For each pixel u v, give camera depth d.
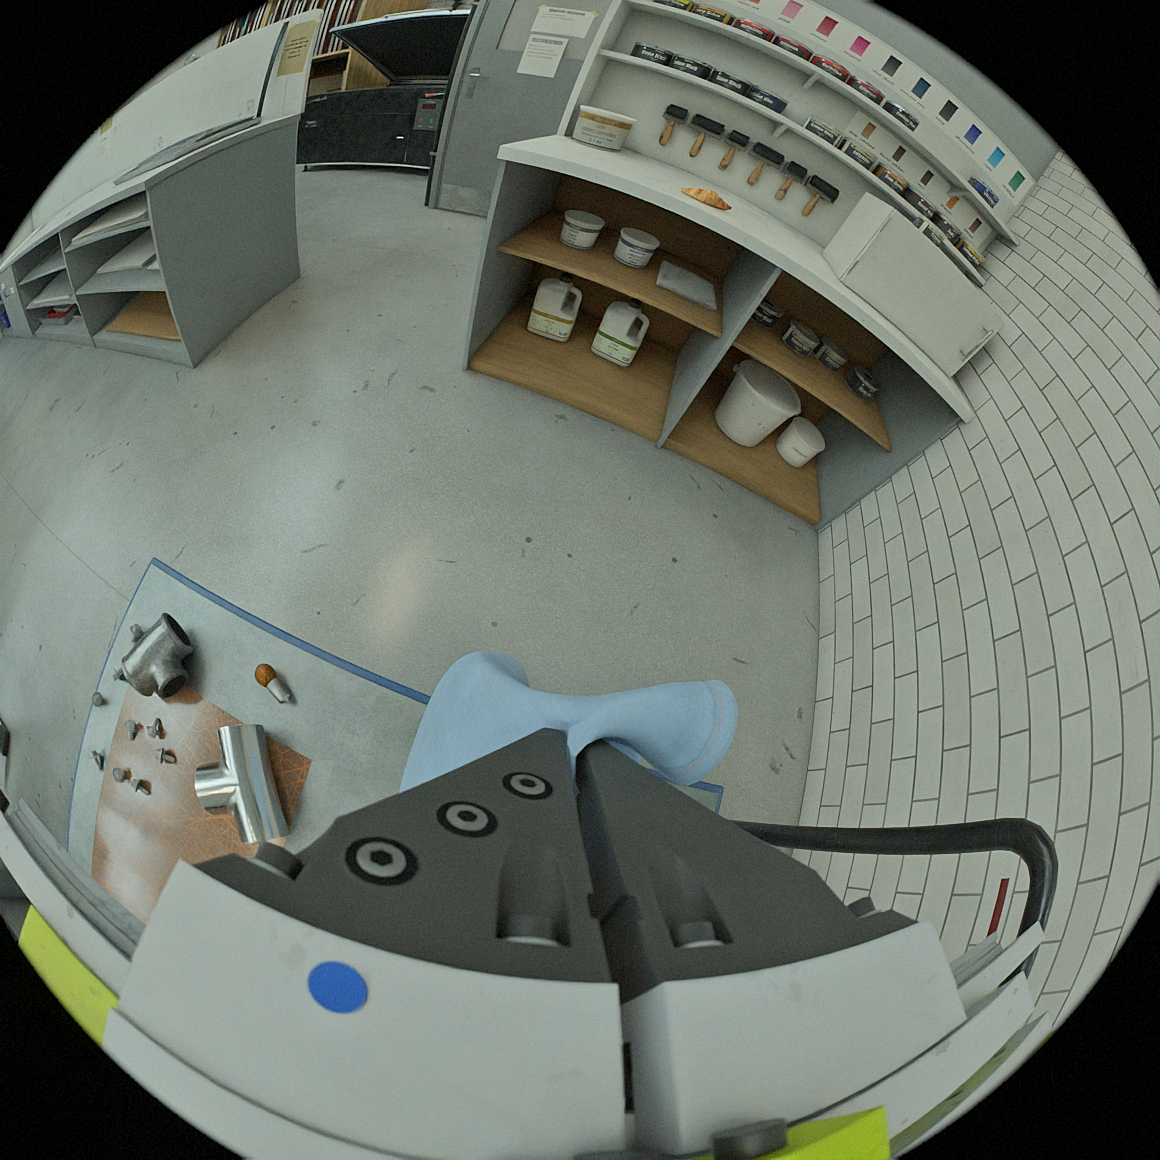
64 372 0.865
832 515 1.503
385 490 1.157
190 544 0.920
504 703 0.117
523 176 0.858
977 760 0.615
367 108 1.550
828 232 1.005
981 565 0.775
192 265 0.792
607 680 1.125
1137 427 0.234
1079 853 0.232
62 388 0.845
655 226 1.239
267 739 0.340
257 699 0.352
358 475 1.150
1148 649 0.218
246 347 1.213
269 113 0.591
